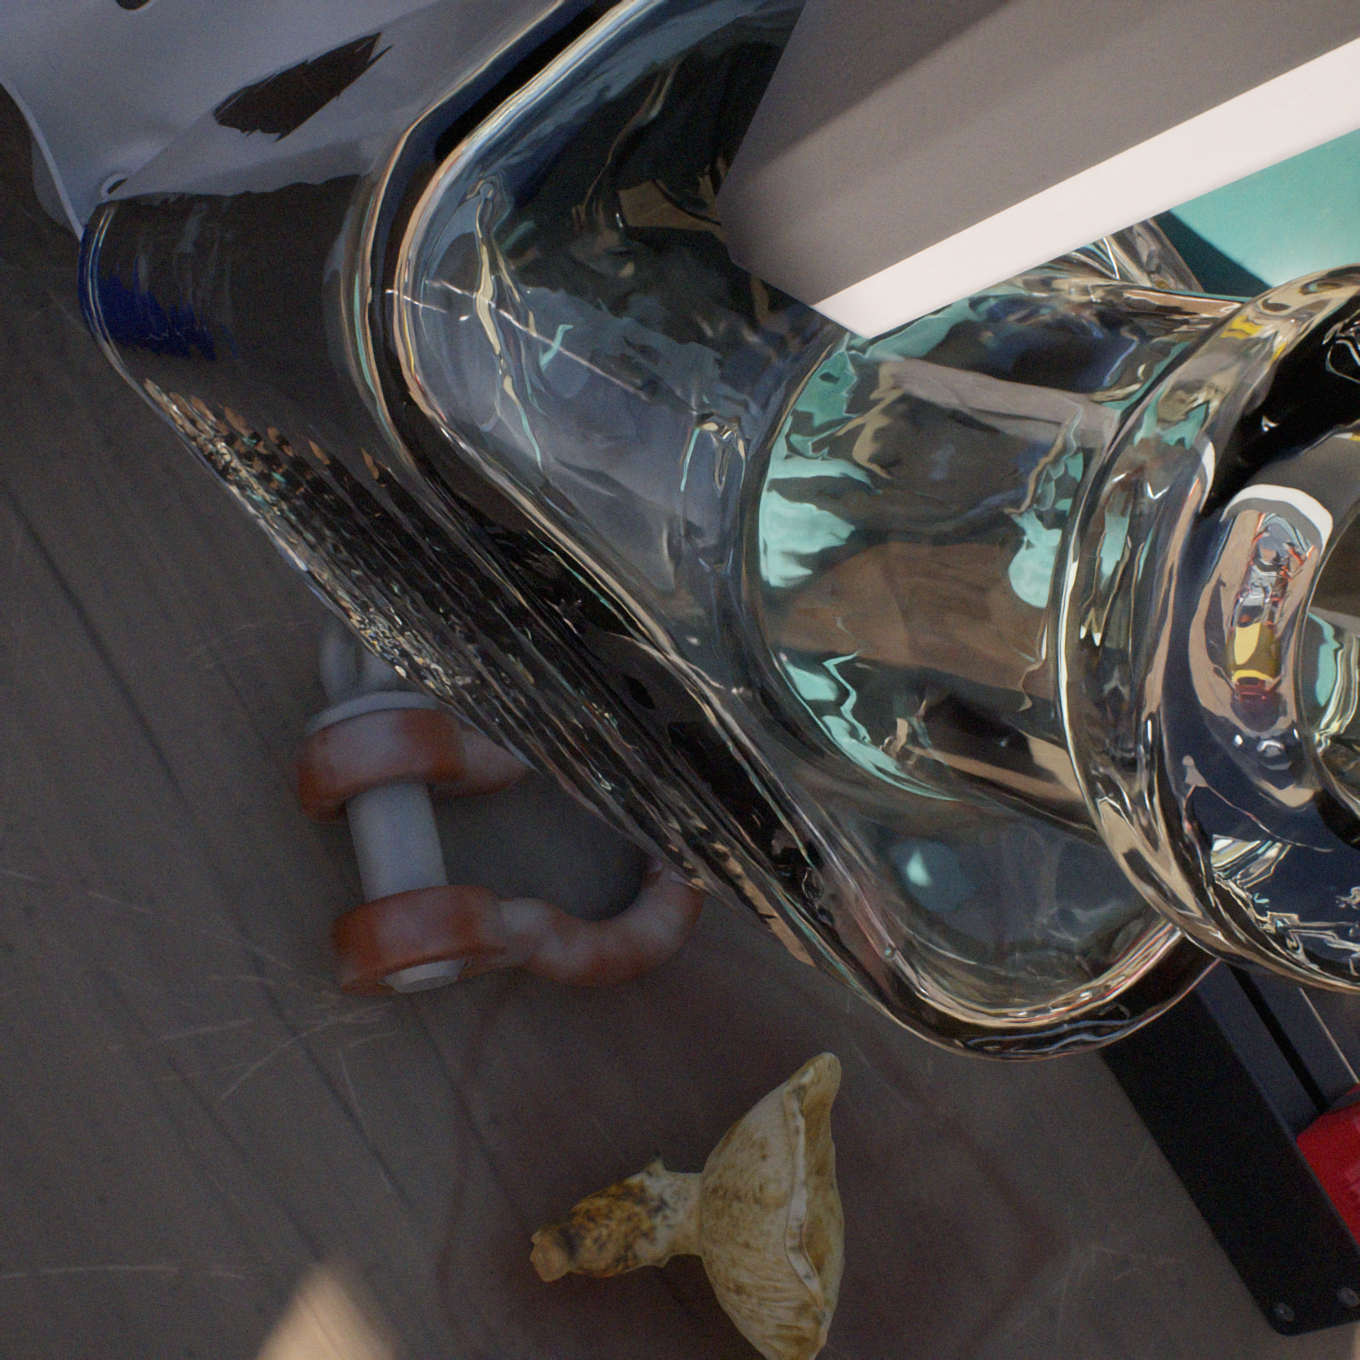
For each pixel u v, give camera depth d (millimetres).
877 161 87
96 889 426
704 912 477
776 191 96
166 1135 415
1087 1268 483
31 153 456
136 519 457
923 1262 468
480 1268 430
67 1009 416
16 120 478
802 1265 403
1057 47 73
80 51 442
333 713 433
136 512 458
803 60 100
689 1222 430
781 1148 412
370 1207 426
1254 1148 476
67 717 436
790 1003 478
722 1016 470
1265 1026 473
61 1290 396
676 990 468
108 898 427
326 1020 436
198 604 456
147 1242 406
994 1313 470
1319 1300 479
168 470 464
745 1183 415
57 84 447
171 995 425
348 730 428
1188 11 66
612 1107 453
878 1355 456
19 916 418
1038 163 80
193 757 444
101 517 454
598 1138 449
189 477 465
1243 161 73
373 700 433
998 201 85
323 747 429
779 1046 473
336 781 426
